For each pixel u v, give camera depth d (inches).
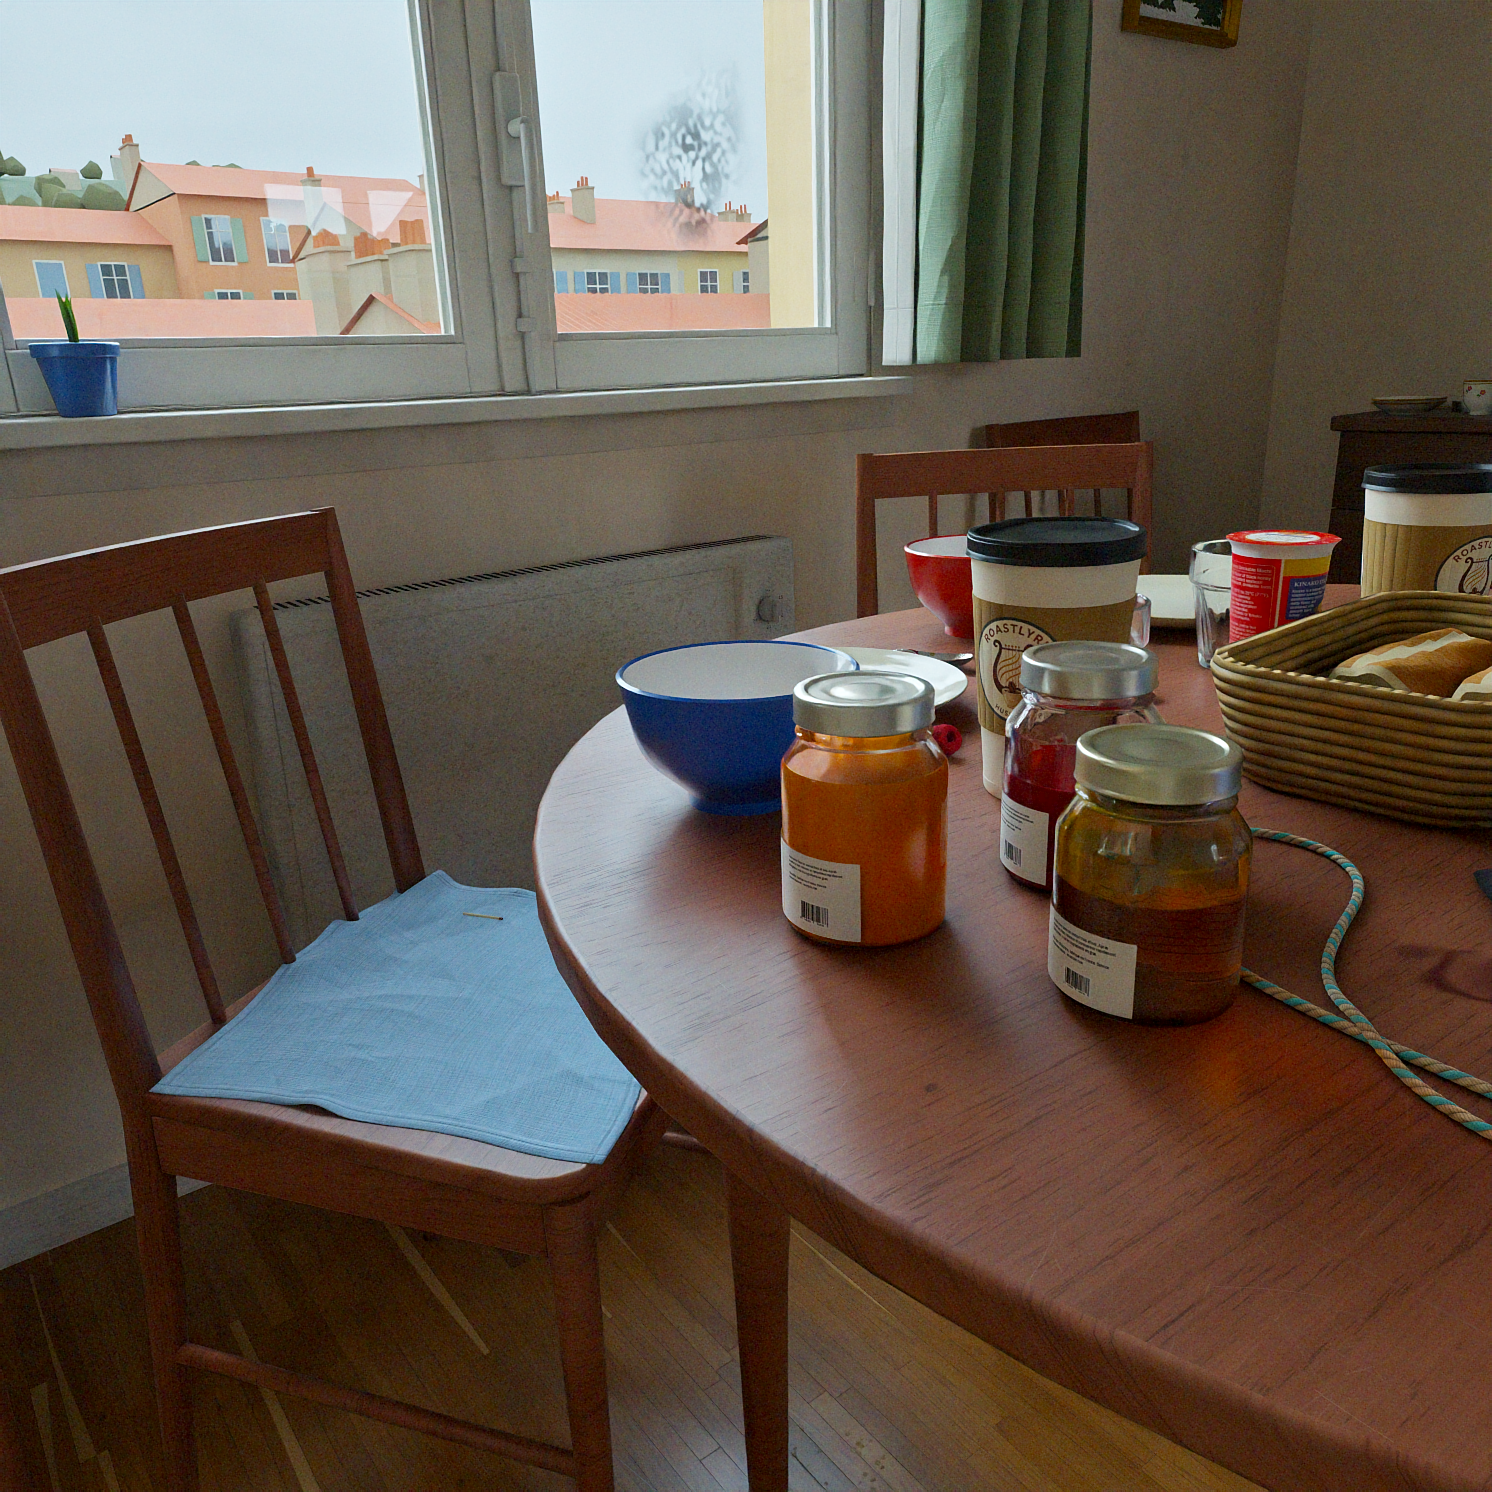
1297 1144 14.96
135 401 51.46
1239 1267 13.04
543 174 60.16
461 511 61.71
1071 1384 12.58
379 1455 45.99
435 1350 50.63
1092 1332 12.32
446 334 59.02
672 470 68.78
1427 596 32.09
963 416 81.78
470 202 58.06
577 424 64.35
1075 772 17.71
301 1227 58.10
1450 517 32.00
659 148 64.02
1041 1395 47.48
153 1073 37.56
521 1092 36.37
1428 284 92.07
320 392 55.84
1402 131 91.41
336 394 56.28
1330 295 97.79
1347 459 81.69
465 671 59.89
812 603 77.40
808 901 20.04
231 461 54.49
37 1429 47.91
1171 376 94.39
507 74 56.52
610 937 20.83
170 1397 41.03
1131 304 89.58
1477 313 89.91
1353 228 95.43
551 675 62.88
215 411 51.02
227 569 42.67
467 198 57.93
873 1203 14.17
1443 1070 16.13
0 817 52.38
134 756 38.48
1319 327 98.97
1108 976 17.38
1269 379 102.44
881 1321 51.22
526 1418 47.26
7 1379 50.31
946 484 63.53
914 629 42.79
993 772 26.42
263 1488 44.92
